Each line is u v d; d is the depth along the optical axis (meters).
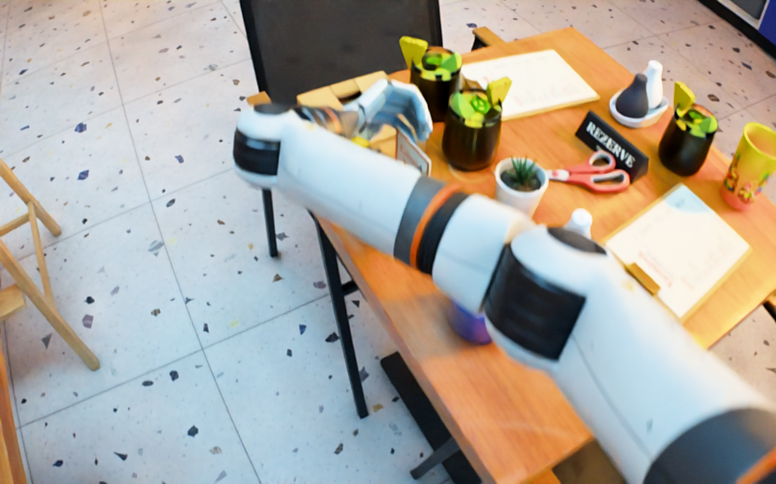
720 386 0.269
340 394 1.440
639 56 2.455
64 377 1.412
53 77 2.279
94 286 1.603
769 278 0.765
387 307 0.723
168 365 1.462
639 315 0.331
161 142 1.992
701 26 2.726
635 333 0.320
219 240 1.725
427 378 0.667
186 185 1.862
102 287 1.602
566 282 0.374
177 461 1.301
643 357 0.305
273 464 1.317
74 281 1.610
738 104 2.294
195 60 2.314
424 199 0.456
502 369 0.675
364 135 0.680
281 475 1.301
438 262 0.447
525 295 0.387
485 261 0.432
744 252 0.787
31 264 1.640
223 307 1.582
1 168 1.357
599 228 0.813
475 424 0.632
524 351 0.397
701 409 0.261
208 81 2.218
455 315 0.677
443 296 0.735
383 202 0.466
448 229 0.439
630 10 2.741
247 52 2.345
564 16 2.629
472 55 1.065
